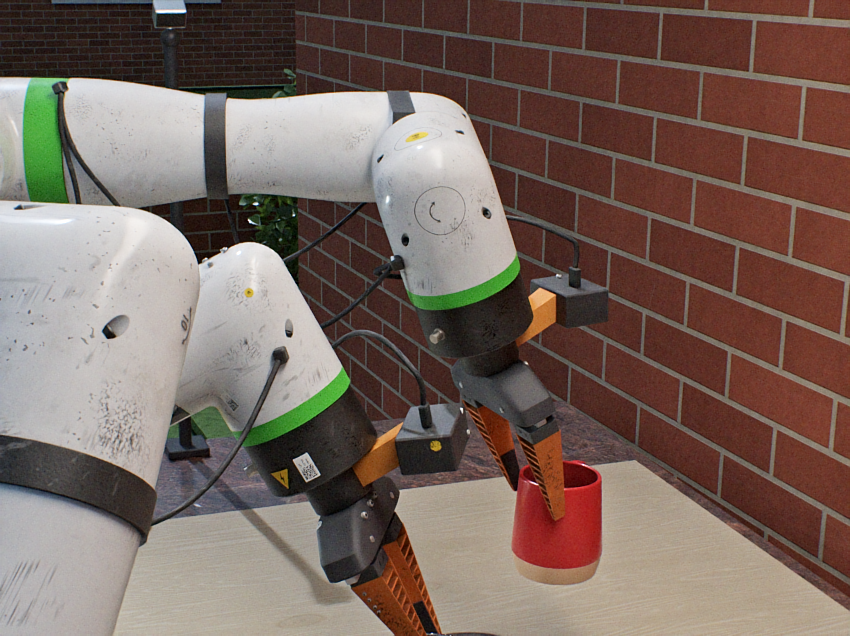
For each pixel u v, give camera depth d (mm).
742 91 1799
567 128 2252
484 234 1150
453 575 1593
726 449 1911
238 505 1789
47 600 549
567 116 2248
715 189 1877
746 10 1775
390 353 3133
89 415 575
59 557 555
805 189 1698
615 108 2104
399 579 1122
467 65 2594
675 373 2015
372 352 3246
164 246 621
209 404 1076
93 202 1242
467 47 2587
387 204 1144
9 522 550
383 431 2073
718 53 1841
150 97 1233
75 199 1235
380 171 1157
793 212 1724
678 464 2031
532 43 2339
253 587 1557
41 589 548
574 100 2221
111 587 577
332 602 1523
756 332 1820
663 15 1956
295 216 4732
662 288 2027
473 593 1548
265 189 1266
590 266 2223
